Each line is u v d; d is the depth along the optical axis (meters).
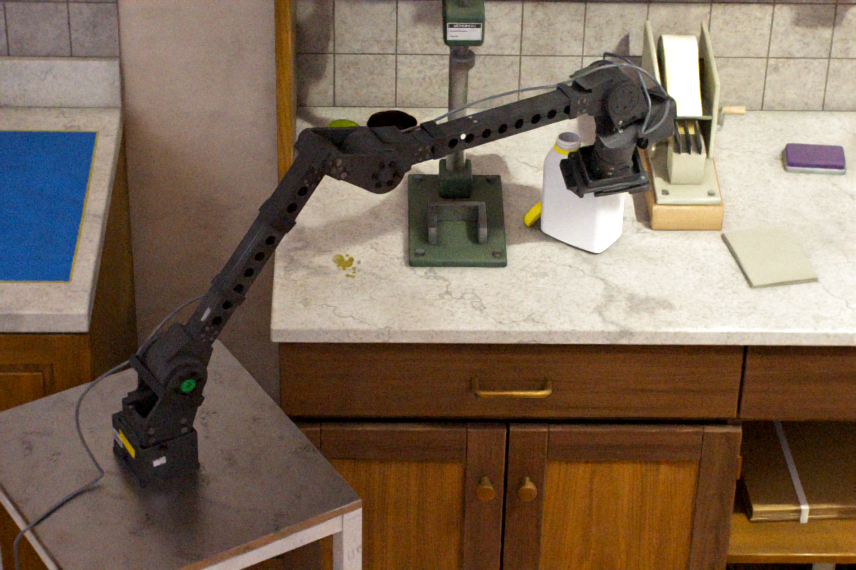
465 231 3.714
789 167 3.897
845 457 4.009
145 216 4.167
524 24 3.952
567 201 3.665
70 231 3.712
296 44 3.965
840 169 3.894
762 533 3.892
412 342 3.544
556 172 3.650
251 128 4.069
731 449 3.692
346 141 3.283
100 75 3.978
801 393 3.632
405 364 3.584
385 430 3.656
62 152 3.898
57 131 3.950
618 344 3.571
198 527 3.260
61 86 3.988
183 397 3.274
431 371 3.593
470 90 4.022
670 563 3.833
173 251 4.210
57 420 3.443
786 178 3.886
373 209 3.784
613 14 3.945
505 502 3.751
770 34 3.973
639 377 3.608
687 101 3.788
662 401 3.635
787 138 3.987
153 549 3.222
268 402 3.488
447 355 3.576
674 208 3.729
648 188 3.595
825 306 3.598
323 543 3.793
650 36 3.863
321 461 3.381
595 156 3.530
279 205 3.231
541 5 3.933
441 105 4.038
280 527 3.264
